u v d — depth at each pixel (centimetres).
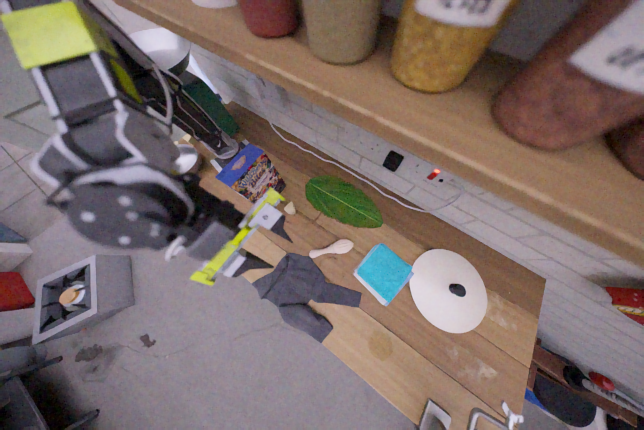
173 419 100.3
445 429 35.4
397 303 47.0
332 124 50.0
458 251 52.5
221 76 65.5
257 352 112.6
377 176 58.5
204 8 23.8
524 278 49.7
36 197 153.2
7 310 113.3
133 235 13.4
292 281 48.3
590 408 70.9
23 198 152.8
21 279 127.0
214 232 14.8
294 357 111.7
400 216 56.7
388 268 48.6
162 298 123.9
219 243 15.3
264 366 109.9
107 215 12.3
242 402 103.4
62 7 16.3
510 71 19.0
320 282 48.1
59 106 15.1
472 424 27.2
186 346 113.4
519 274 50.1
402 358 42.5
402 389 40.3
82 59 16.0
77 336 115.0
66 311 103.1
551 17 16.9
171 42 48.8
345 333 44.3
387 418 101.3
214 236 14.9
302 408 102.6
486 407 39.2
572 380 49.5
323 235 54.0
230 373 108.4
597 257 35.0
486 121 16.1
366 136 41.9
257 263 26.1
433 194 49.0
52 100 14.9
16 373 94.9
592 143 15.2
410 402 39.5
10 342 113.4
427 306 45.1
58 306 106.9
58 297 108.6
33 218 145.8
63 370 108.3
